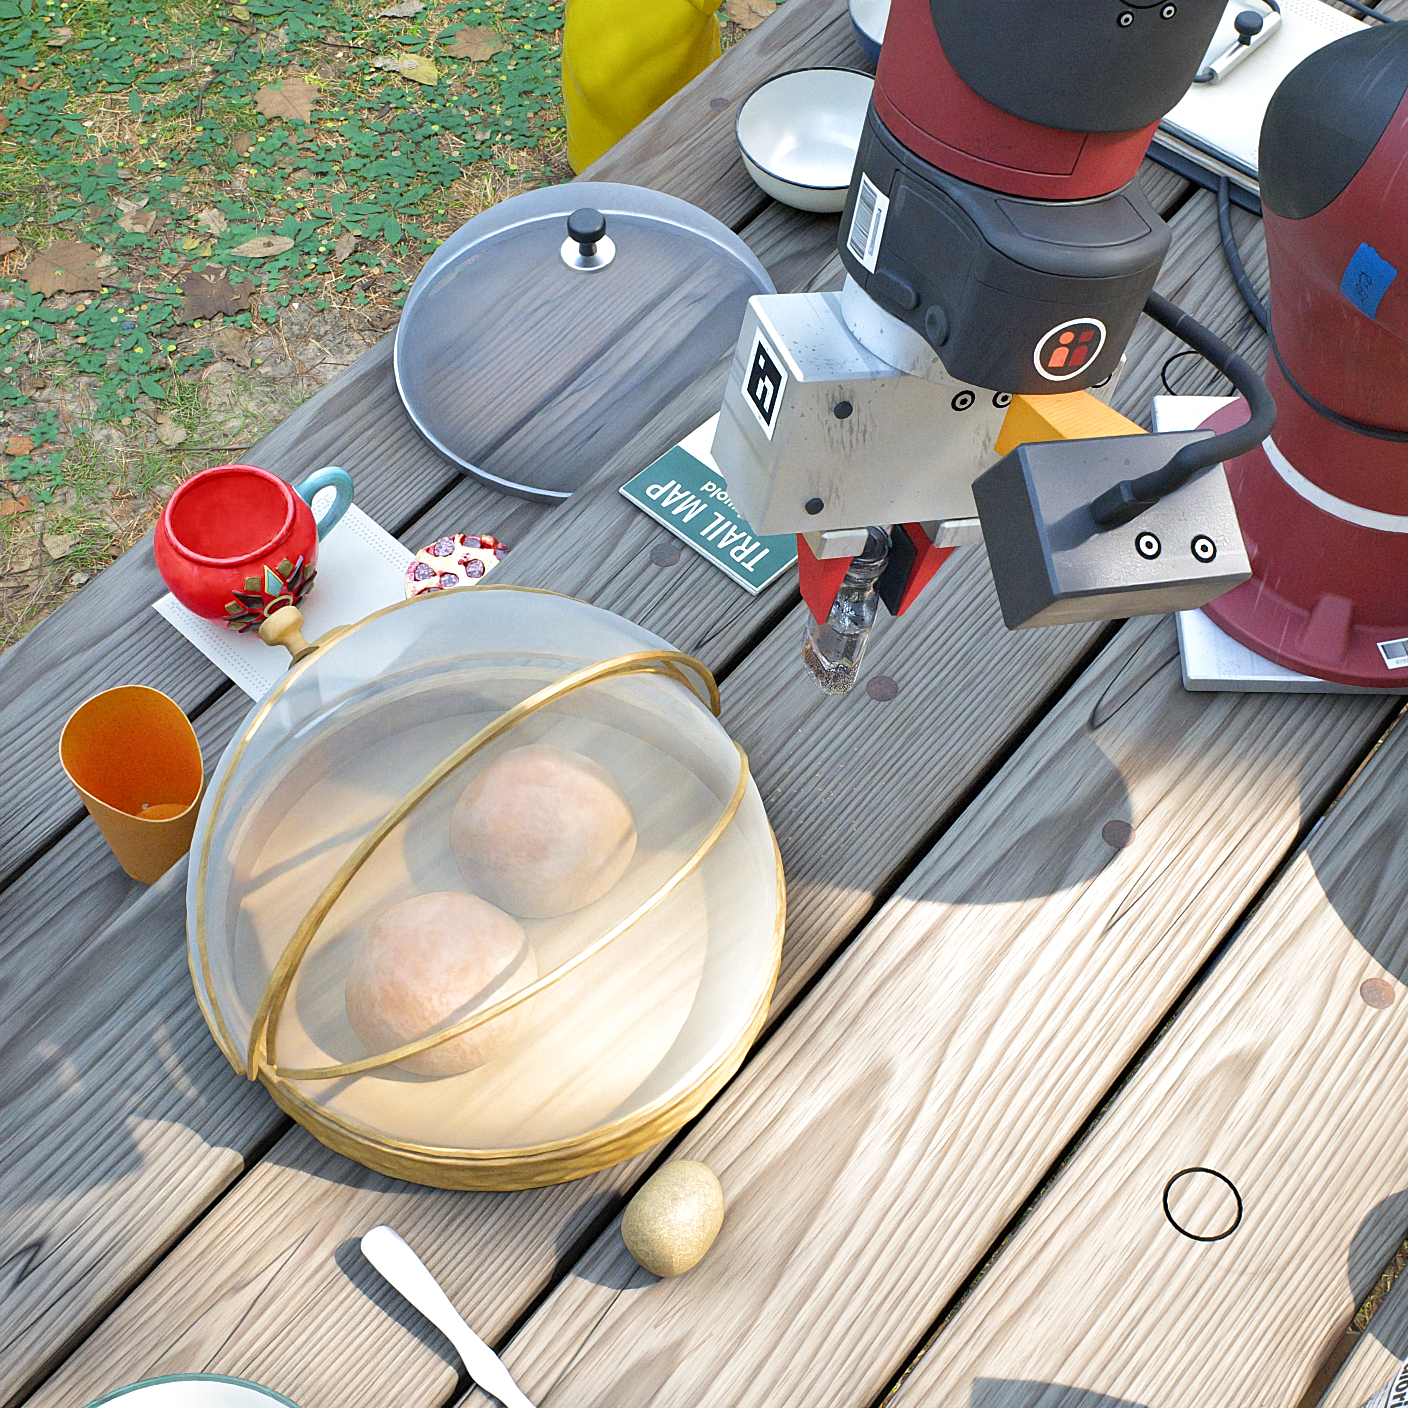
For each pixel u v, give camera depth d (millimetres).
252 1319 1021
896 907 1142
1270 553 1211
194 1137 1071
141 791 1527
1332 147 935
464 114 2604
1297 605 1217
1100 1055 1095
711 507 1285
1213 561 657
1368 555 1173
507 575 1264
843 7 2029
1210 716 1209
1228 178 1432
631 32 2351
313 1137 1071
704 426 1320
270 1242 1041
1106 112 643
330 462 1723
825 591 800
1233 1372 1007
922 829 1169
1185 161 1451
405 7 2713
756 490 747
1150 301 722
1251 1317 1021
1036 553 644
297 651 1104
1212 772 1189
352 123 2596
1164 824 1170
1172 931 1134
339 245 2481
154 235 2492
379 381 1770
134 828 1440
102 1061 1094
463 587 1087
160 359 2383
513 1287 1029
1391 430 1107
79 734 1452
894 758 1194
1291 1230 1045
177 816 1449
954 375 684
